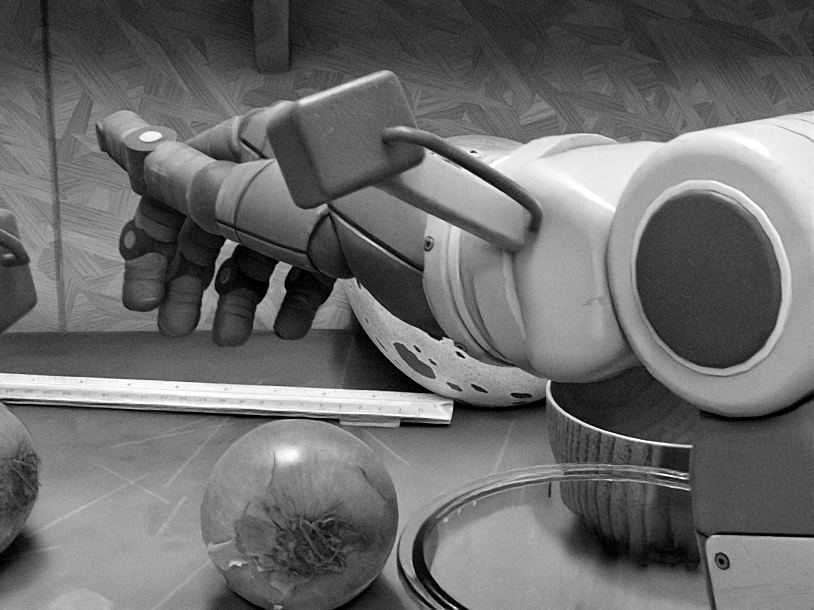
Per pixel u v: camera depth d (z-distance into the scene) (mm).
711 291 357
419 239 442
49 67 897
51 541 692
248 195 478
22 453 650
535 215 386
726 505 376
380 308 805
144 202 543
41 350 910
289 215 470
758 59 925
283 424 623
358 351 918
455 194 382
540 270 404
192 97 907
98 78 899
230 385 847
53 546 687
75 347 915
